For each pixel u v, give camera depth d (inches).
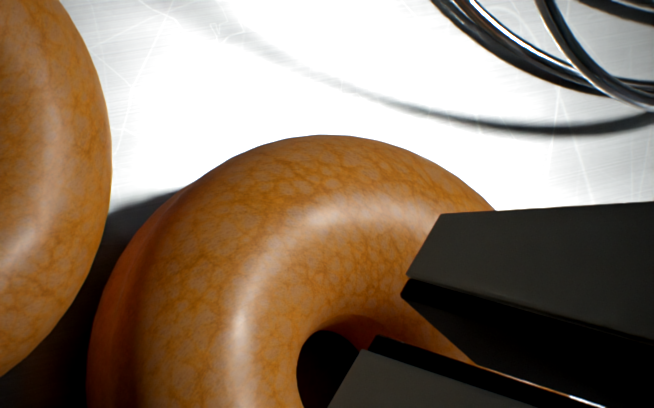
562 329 4.81
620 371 4.69
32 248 9.63
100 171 10.12
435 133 13.17
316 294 10.63
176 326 10.03
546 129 13.72
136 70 12.05
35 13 10.05
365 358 5.29
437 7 13.51
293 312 10.46
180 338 10.00
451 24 13.53
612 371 4.74
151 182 11.87
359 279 10.84
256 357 10.14
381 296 10.99
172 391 9.92
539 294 4.91
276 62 12.64
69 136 9.93
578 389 5.18
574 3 14.23
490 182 13.30
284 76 12.64
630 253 4.75
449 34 13.49
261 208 10.45
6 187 9.64
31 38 9.96
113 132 11.83
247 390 10.04
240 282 10.20
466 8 13.40
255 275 10.26
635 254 4.74
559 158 13.71
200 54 12.34
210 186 10.59
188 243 10.28
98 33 11.98
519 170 13.47
